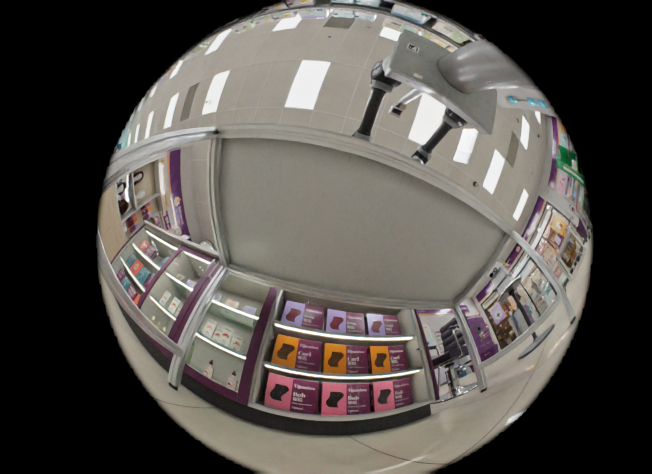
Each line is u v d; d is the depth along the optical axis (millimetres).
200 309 436
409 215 568
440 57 166
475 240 632
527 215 2997
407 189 511
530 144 1506
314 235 618
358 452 121
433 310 4431
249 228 596
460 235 616
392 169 473
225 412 198
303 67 1501
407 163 420
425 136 2303
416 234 615
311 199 535
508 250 3940
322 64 1490
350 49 1250
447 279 788
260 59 1161
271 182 493
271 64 1329
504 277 857
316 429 301
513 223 3252
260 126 343
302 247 651
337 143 400
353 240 632
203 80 958
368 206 551
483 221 569
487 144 2109
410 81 286
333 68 1567
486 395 224
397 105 824
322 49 1233
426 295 864
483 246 655
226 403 251
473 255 690
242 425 158
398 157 411
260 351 537
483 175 2580
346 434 295
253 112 1970
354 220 582
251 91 1664
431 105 1893
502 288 880
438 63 191
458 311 857
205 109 1582
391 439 191
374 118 600
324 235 618
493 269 1016
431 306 868
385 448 127
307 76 1646
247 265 719
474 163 2459
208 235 3548
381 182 500
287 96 1874
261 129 350
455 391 629
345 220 582
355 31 860
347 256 678
